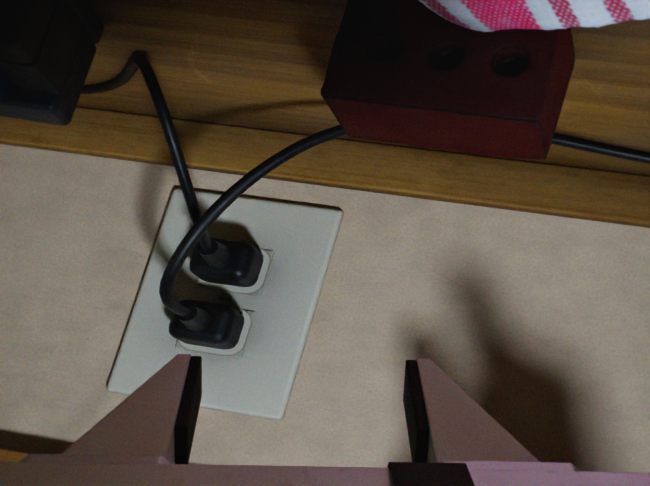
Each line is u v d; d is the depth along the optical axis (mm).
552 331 636
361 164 667
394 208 669
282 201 681
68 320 679
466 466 193
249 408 642
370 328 651
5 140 707
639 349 626
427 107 459
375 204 672
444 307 648
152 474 190
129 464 192
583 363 628
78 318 679
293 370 645
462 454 219
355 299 657
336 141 674
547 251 649
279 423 643
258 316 657
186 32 557
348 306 657
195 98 652
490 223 658
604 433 616
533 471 193
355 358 647
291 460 636
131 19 554
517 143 479
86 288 683
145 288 672
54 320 680
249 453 641
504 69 471
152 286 671
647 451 610
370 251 664
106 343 672
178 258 567
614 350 628
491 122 460
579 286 641
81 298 682
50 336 678
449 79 460
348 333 652
